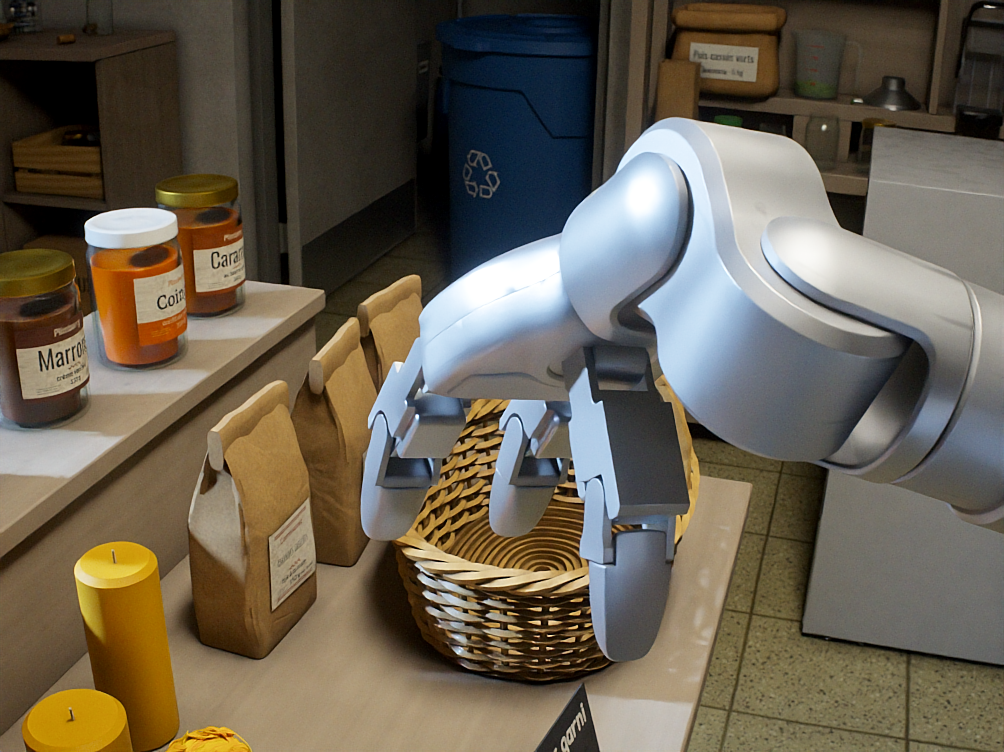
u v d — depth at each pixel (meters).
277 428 0.809
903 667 2.032
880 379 0.284
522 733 0.746
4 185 3.097
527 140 3.305
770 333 0.275
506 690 0.787
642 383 0.381
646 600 0.363
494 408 0.988
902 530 1.975
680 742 0.740
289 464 0.813
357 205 3.870
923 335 0.279
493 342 0.376
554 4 5.316
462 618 0.769
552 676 0.791
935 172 1.851
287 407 0.827
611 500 0.353
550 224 3.401
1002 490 0.294
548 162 3.324
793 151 0.323
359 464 0.898
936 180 1.798
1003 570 1.943
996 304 0.293
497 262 0.379
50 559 0.752
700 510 1.020
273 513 0.785
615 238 0.325
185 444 0.907
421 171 5.213
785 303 0.273
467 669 0.808
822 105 2.568
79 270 3.145
